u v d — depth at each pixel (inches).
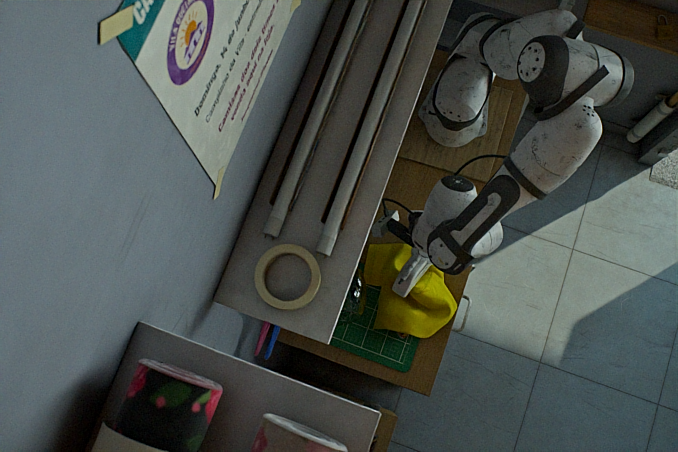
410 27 46.21
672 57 83.36
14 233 18.99
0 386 21.01
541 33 48.59
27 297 20.85
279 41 38.05
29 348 22.03
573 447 95.73
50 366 23.96
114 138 22.96
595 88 46.12
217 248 40.31
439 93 57.69
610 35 83.78
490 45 53.36
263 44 35.37
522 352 99.14
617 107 99.66
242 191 41.49
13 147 17.62
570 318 100.11
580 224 103.47
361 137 44.36
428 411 97.55
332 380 99.01
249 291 43.18
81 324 25.34
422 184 70.65
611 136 106.71
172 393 26.83
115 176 24.00
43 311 22.14
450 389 98.20
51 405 25.10
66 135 19.95
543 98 46.04
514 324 100.15
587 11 75.75
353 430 29.69
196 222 34.75
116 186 24.35
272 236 43.66
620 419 96.44
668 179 104.57
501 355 99.13
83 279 24.25
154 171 27.26
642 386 97.44
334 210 43.23
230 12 29.26
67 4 17.80
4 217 18.27
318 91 46.26
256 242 43.93
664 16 75.05
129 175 25.10
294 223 44.16
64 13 17.81
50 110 18.70
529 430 96.48
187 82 27.28
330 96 45.31
